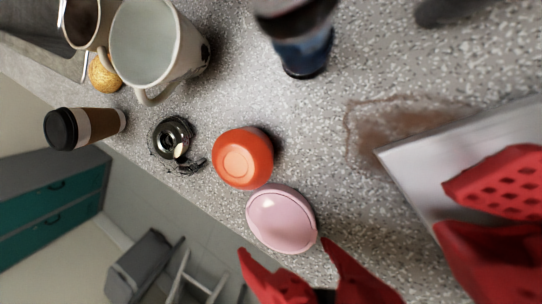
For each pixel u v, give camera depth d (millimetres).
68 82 433
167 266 1570
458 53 157
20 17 648
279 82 223
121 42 217
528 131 133
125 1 192
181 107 291
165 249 1479
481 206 134
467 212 149
